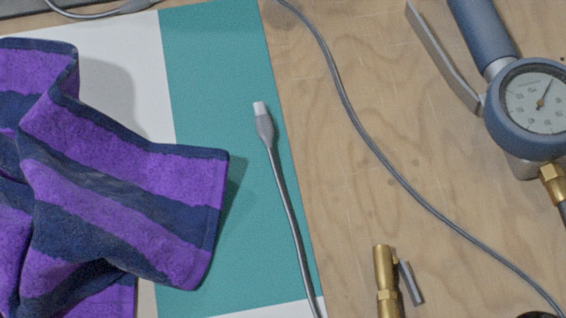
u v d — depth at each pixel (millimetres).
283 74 662
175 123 640
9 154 591
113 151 610
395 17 688
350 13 691
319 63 667
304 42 677
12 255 534
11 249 533
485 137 630
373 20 687
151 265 549
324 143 630
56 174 559
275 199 607
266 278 577
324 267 581
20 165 563
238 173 618
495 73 625
